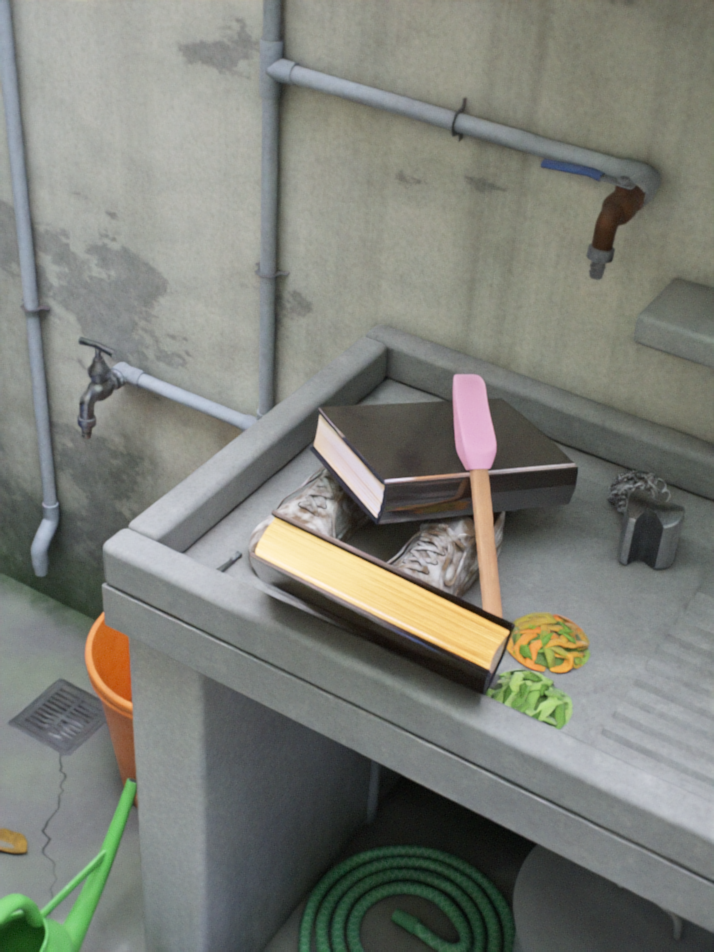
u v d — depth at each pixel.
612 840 1.309
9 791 2.266
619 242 1.647
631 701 1.437
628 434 1.720
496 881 2.175
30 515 2.530
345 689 1.407
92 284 2.153
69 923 1.974
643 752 1.386
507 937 2.079
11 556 2.623
